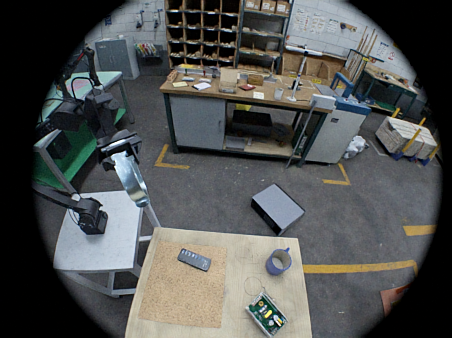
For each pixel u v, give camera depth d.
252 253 0.745
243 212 1.901
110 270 0.702
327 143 2.234
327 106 1.769
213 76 1.979
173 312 0.568
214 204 1.928
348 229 1.892
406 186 2.488
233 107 3.417
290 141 2.543
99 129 0.413
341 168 2.571
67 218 0.807
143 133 2.605
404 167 2.816
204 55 3.285
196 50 3.541
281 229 1.653
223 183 2.137
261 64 3.935
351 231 1.878
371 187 2.378
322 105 1.765
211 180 2.147
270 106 1.841
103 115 0.373
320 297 1.412
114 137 0.415
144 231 1.639
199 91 1.718
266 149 2.360
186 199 1.931
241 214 1.883
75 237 0.753
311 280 1.505
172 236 0.755
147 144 2.452
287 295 0.647
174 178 2.105
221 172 2.252
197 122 1.995
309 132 2.368
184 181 2.092
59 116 0.362
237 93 1.776
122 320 1.139
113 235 0.793
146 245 1.555
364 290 1.462
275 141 2.502
